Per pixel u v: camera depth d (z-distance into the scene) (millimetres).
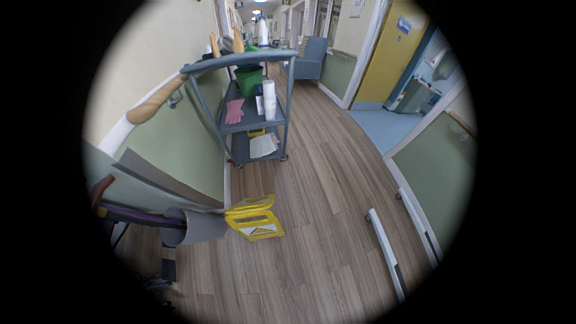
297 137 1326
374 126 1529
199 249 581
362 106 1711
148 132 233
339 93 1734
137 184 220
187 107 476
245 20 5371
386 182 936
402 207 739
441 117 425
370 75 1202
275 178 1012
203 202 487
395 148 926
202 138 625
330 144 1267
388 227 653
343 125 1493
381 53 922
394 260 398
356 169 1057
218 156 850
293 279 499
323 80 2081
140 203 395
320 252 617
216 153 819
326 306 346
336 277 480
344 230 705
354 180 981
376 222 617
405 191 799
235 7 2078
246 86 772
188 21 360
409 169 772
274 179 1006
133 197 304
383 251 485
